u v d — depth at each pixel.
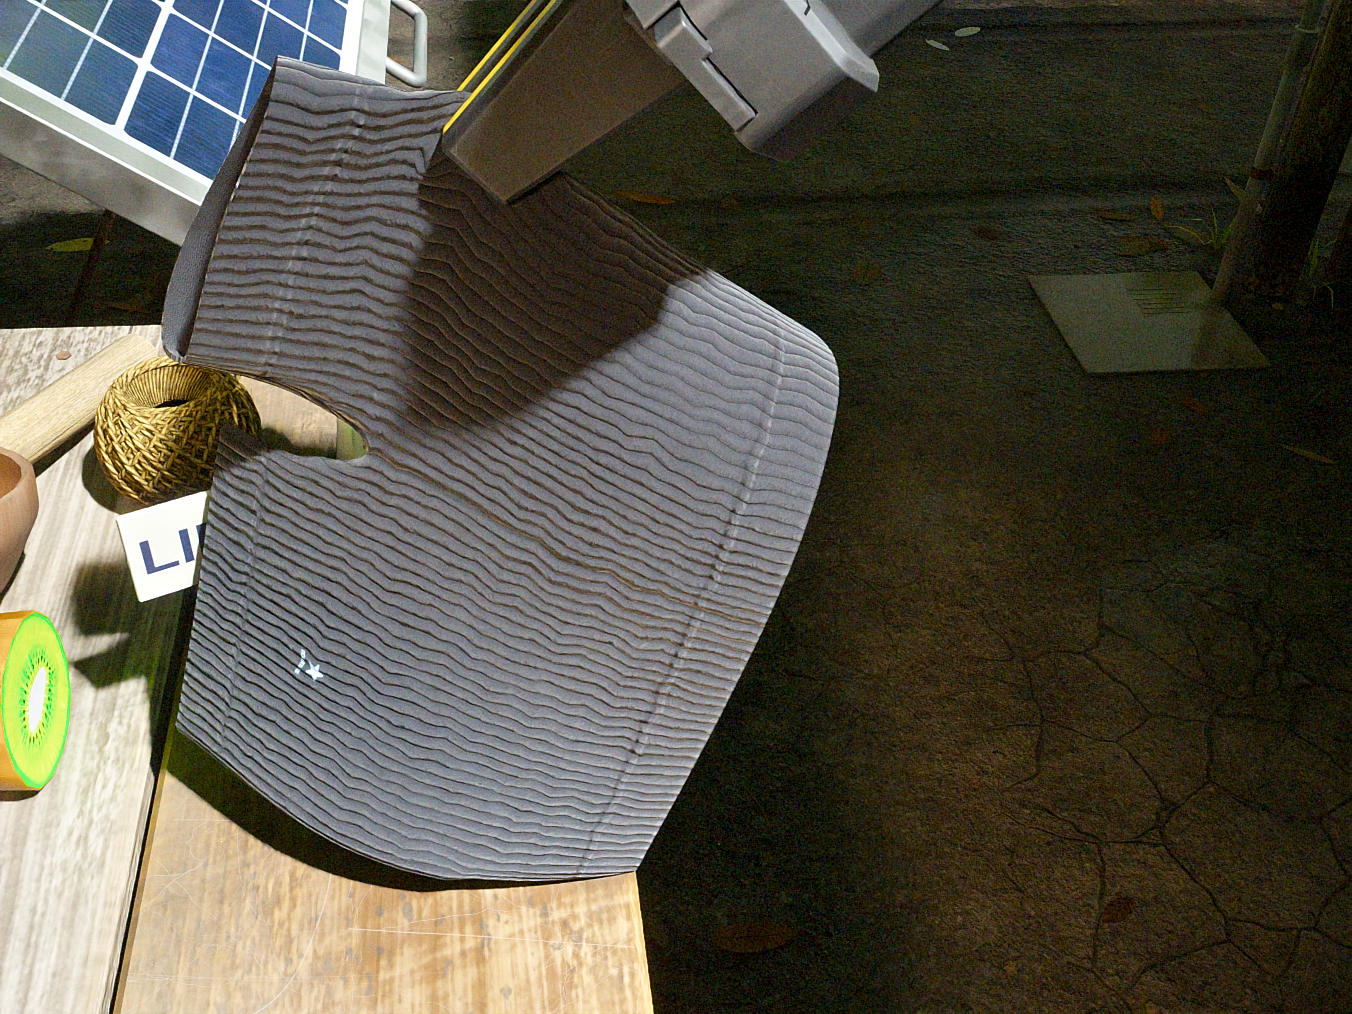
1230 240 2.164
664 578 0.366
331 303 0.336
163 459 0.530
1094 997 1.280
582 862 0.423
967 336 2.133
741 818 1.422
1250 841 1.422
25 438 0.541
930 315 2.176
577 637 0.378
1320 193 2.132
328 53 1.100
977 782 1.468
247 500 0.389
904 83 2.860
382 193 0.318
